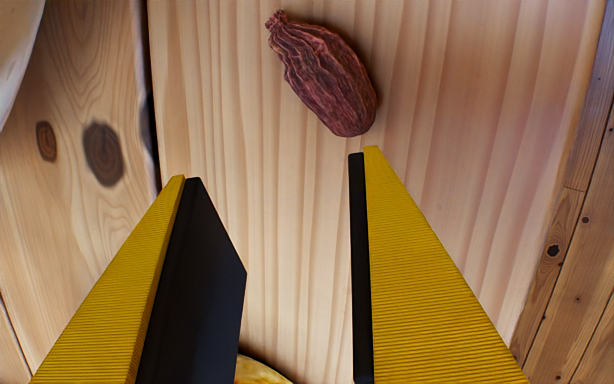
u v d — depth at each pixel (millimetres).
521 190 120
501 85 112
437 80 117
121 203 177
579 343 983
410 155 128
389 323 52
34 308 239
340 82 114
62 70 161
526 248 126
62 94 166
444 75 116
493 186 123
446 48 113
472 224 130
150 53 145
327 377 176
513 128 115
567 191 864
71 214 192
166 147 158
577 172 843
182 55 141
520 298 134
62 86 164
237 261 86
